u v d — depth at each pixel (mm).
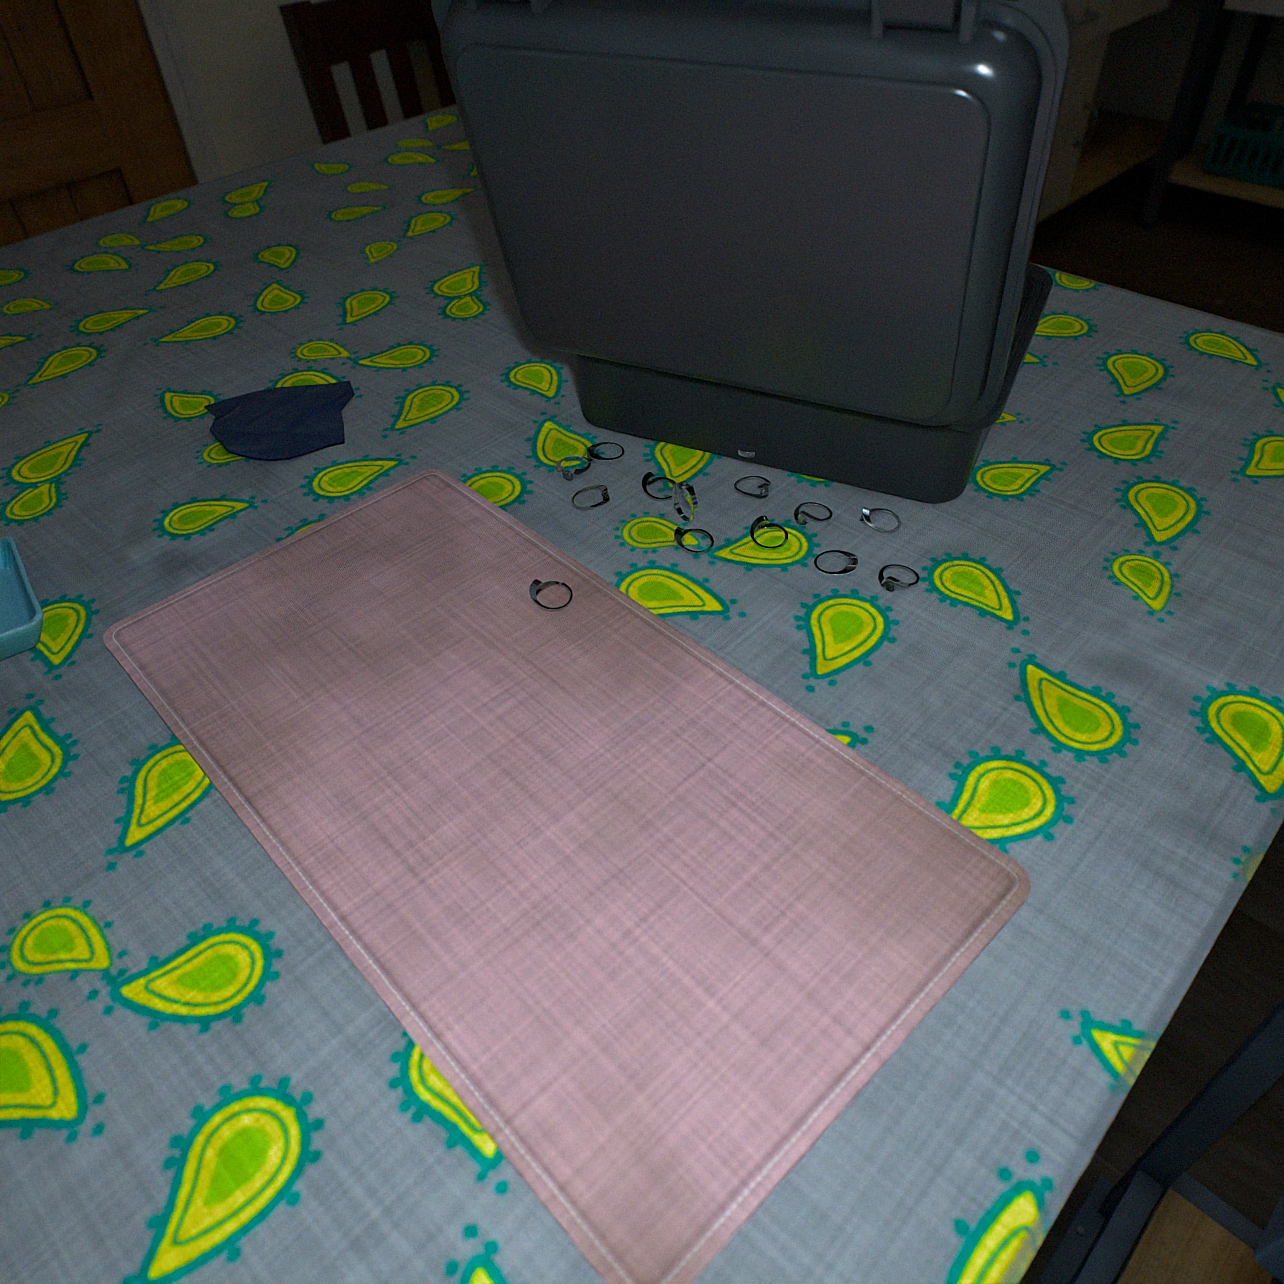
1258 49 2990
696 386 572
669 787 419
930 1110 323
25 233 1506
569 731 444
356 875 393
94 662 494
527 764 431
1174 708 446
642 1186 306
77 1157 322
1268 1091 1168
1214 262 2843
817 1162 313
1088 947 363
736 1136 316
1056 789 416
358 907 382
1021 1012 346
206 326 768
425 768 431
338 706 460
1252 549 525
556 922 374
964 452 533
